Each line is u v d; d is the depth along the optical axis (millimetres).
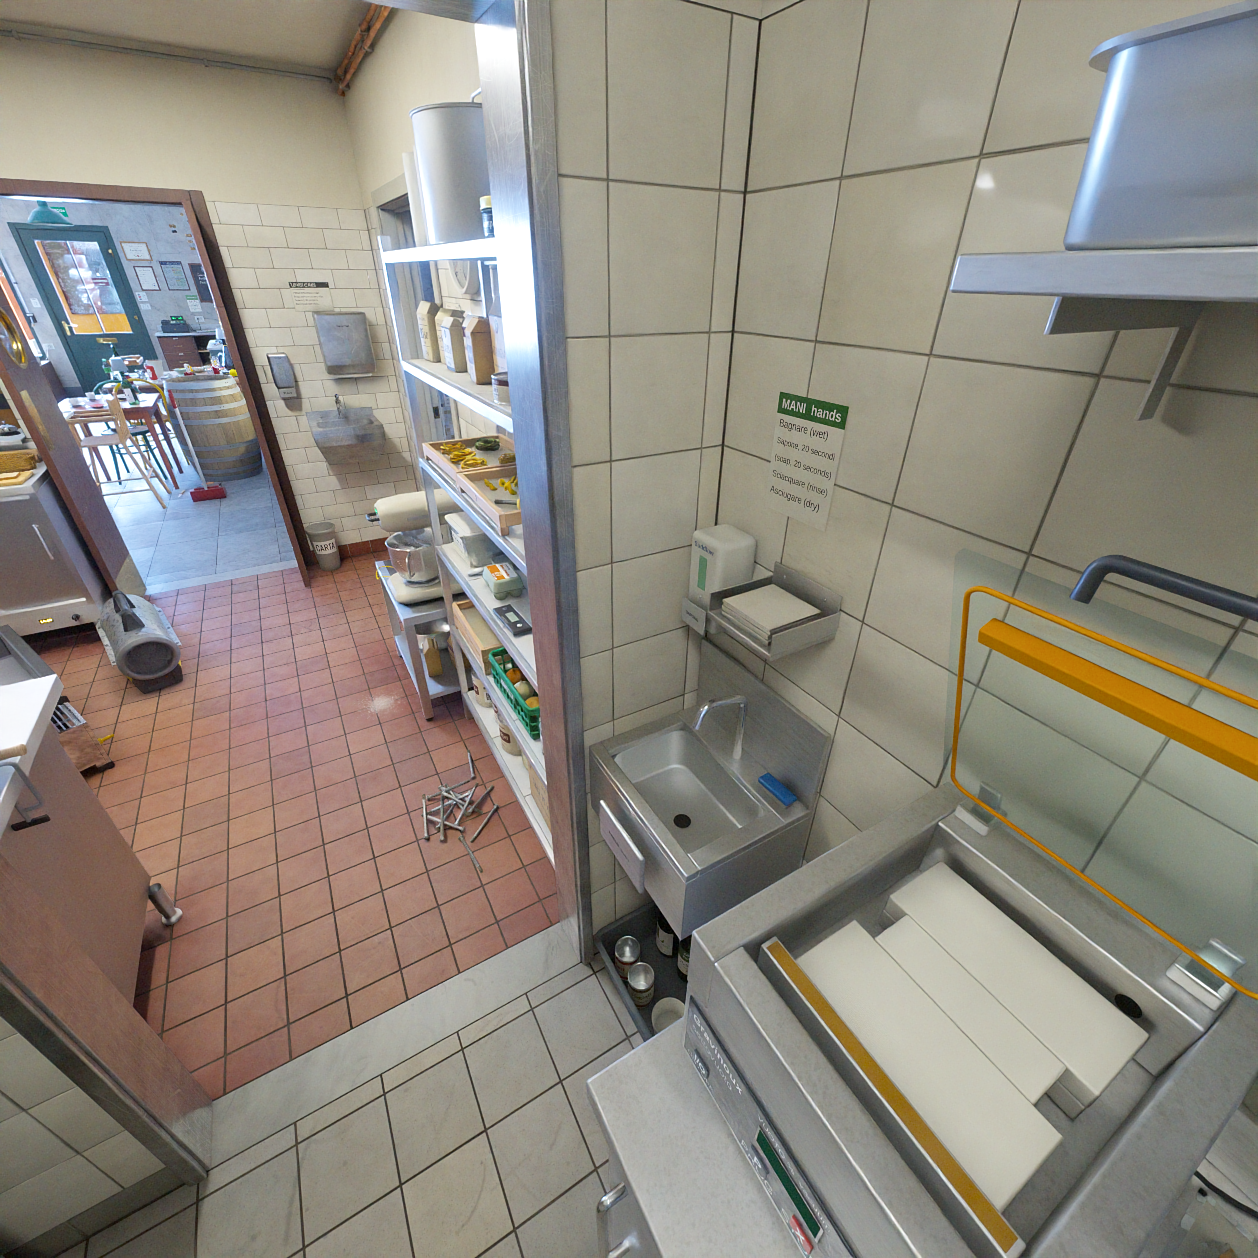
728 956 613
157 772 2408
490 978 1717
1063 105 567
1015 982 631
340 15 2417
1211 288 315
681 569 1238
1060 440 642
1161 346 551
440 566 2302
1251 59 290
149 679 2840
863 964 646
